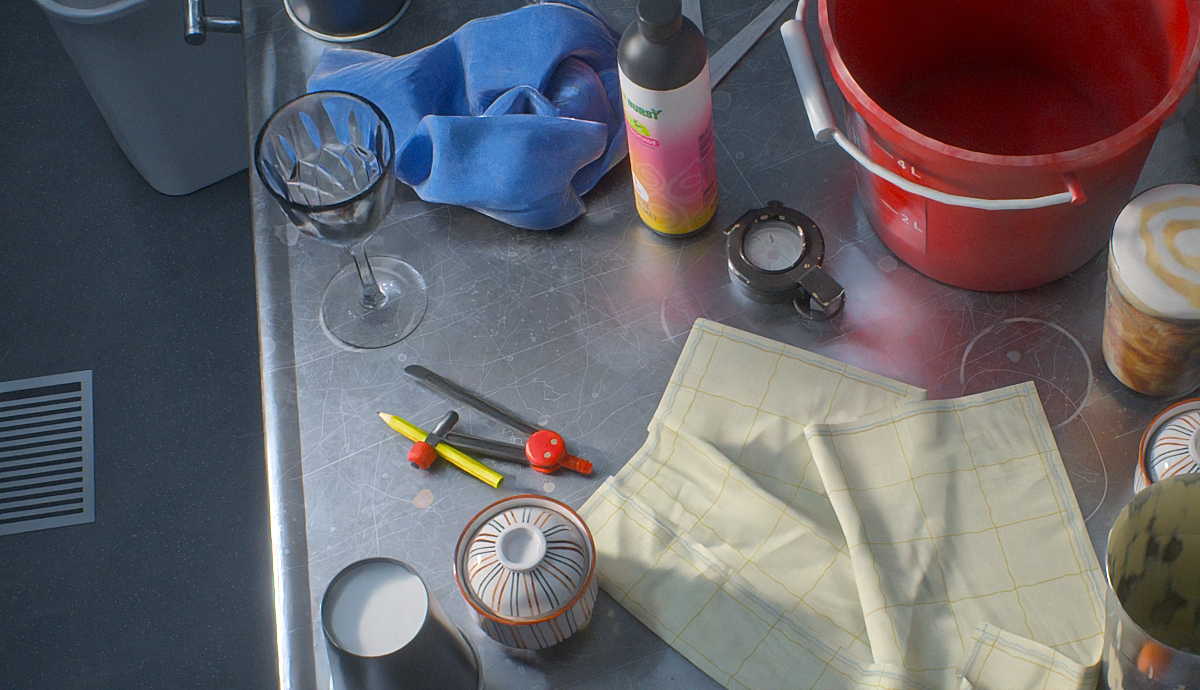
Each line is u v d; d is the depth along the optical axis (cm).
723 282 149.8
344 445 145.2
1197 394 145.1
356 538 142.3
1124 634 122.9
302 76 158.3
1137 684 127.0
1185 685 123.7
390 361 147.9
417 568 141.2
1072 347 146.9
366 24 158.9
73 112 266.8
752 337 147.7
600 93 152.2
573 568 133.8
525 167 149.2
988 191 135.9
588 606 136.0
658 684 137.3
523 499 136.5
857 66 147.8
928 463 142.5
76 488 244.4
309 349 148.5
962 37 154.2
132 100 243.3
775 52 158.0
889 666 135.0
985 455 143.4
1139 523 125.4
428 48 154.7
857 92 134.0
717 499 142.4
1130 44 147.5
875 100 153.3
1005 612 138.6
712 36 158.8
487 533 134.4
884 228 148.2
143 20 232.9
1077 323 147.7
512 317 149.1
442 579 140.8
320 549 142.0
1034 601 138.9
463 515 142.8
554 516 135.4
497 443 143.8
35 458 246.1
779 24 159.1
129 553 240.9
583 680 137.6
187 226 259.2
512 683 137.6
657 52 135.3
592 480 143.6
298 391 147.1
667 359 147.4
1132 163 138.8
